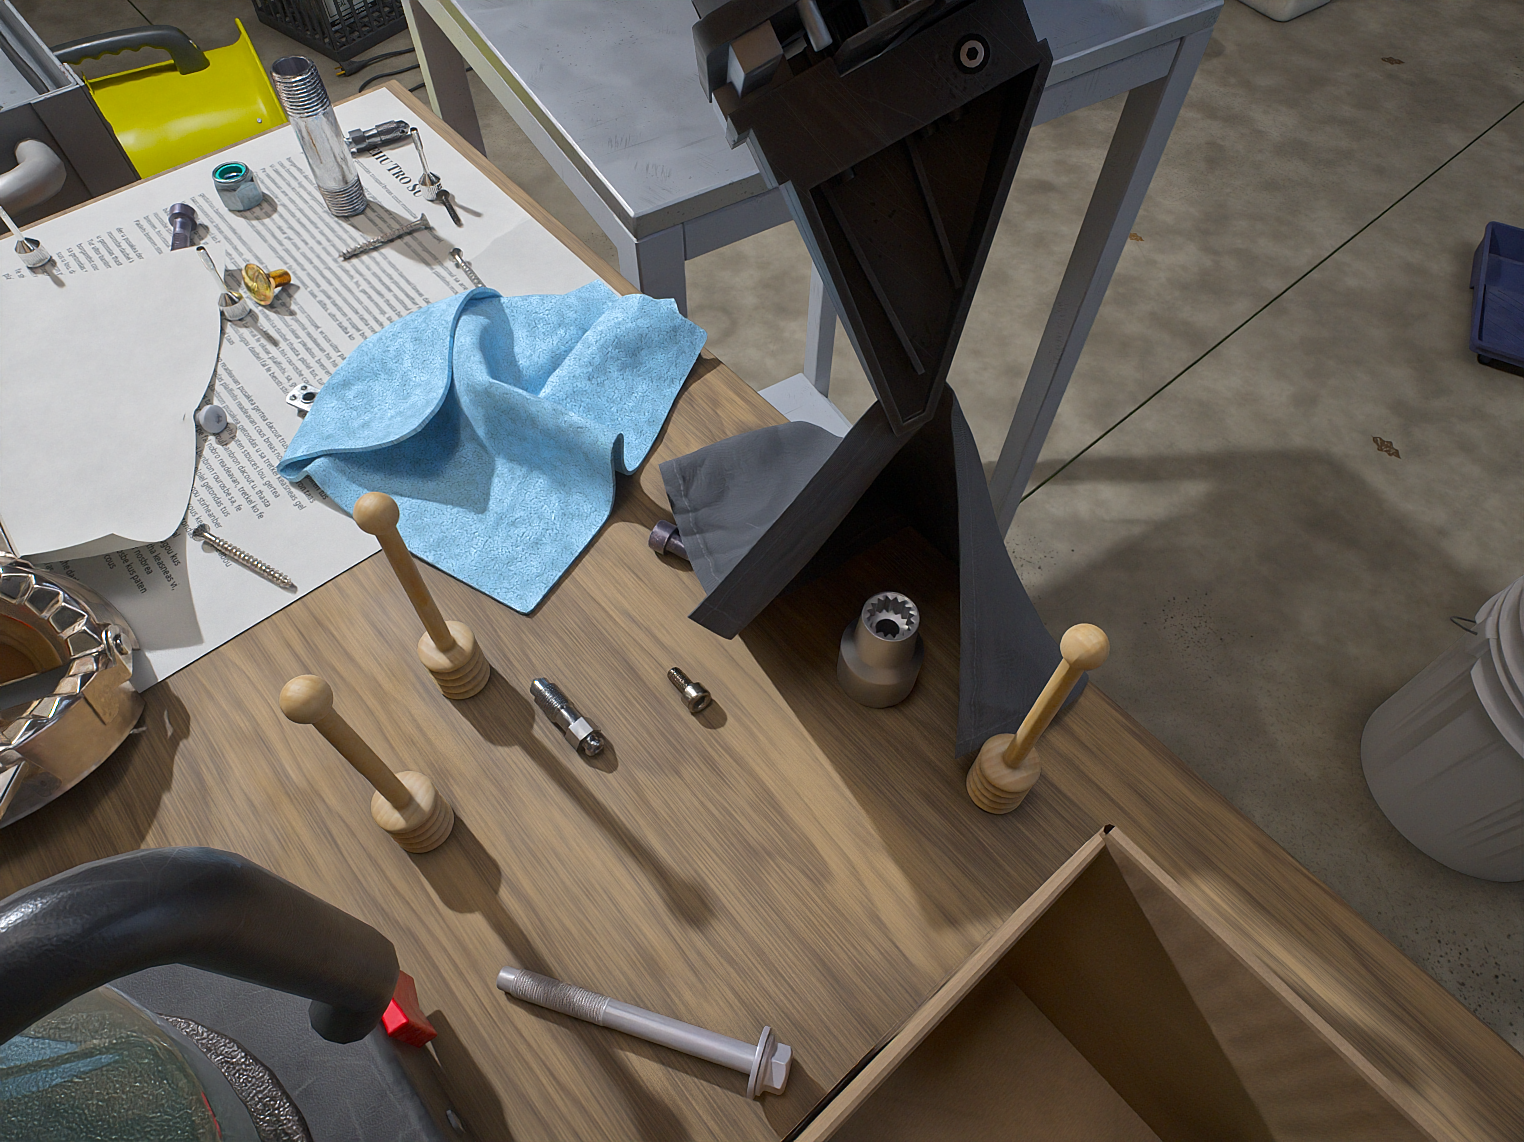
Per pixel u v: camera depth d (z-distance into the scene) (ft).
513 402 1.262
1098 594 4.719
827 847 1.063
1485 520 5.007
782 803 1.090
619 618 1.219
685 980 0.985
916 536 1.297
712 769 1.111
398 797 0.969
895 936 1.012
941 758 1.123
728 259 6.046
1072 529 4.934
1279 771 4.228
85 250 1.586
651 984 0.983
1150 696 4.419
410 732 1.130
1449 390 5.518
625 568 1.261
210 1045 0.813
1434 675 3.850
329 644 1.192
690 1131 0.912
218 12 7.570
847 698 1.163
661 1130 0.912
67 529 1.274
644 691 1.164
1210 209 6.399
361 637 1.199
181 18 7.513
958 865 1.054
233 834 1.061
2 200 1.832
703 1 0.731
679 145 1.705
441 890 1.031
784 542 0.919
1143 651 4.548
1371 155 6.762
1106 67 1.977
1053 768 1.118
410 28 2.402
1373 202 6.468
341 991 0.623
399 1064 0.824
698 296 5.854
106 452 1.349
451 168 1.722
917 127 0.721
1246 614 4.670
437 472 1.332
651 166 1.670
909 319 0.842
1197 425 5.340
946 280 0.831
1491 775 3.536
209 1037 0.817
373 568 1.255
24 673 1.108
